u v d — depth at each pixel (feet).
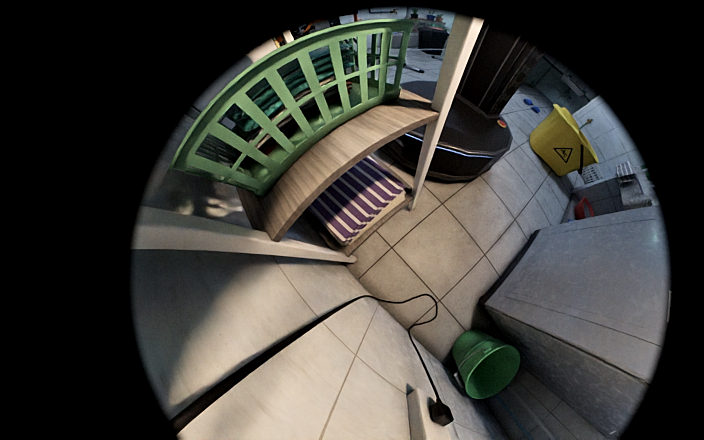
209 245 0.193
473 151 1.132
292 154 0.386
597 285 0.505
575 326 0.566
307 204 0.496
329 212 1.237
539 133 1.387
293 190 0.455
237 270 0.392
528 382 1.802
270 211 0.457
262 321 0.393
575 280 0.763
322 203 1.231
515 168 1.935
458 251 2.036
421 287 2.060
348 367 0.624
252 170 0.417
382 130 0.444
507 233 2.035
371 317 1.398
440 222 1.997
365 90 0.293
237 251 0.320
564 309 0.740
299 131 0.413
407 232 1.997
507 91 0.510
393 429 0.460
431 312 2.093
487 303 1.788
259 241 0.398
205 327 0.165
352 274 1.985
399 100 0.423
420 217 1.984
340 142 0.443
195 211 0.199
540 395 1.382
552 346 0.767
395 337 1.501
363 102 0.359
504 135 1.103
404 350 1.404
